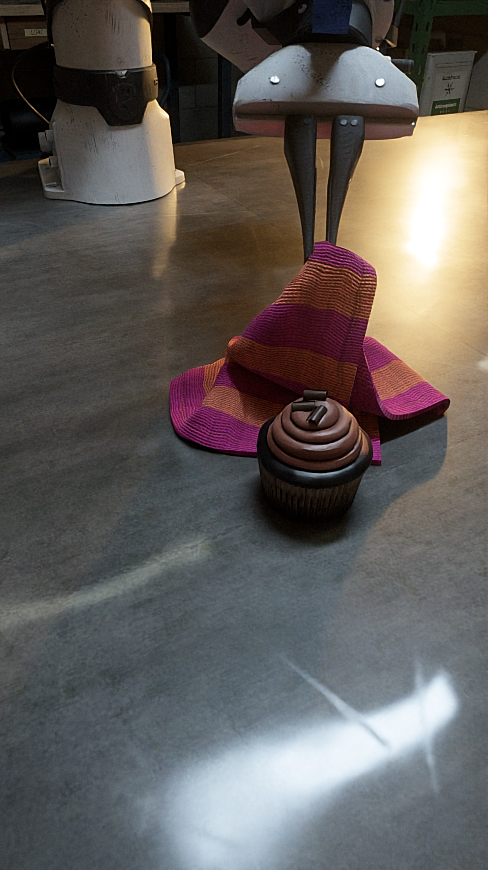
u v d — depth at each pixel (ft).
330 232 1.229
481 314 1.829
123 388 1.485
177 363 1.579
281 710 0.867
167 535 1.119
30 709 0.860
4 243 2.179
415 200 2.651
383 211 2.531
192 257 2.117
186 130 9.868
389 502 1.198
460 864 0.725
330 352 1.255
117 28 2.215
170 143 2.646
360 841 0.742
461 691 0.895
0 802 0.767
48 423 1.371
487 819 0.763
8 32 6.529
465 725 0.856
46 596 1.009
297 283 1.214
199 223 2.376
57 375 1.524
